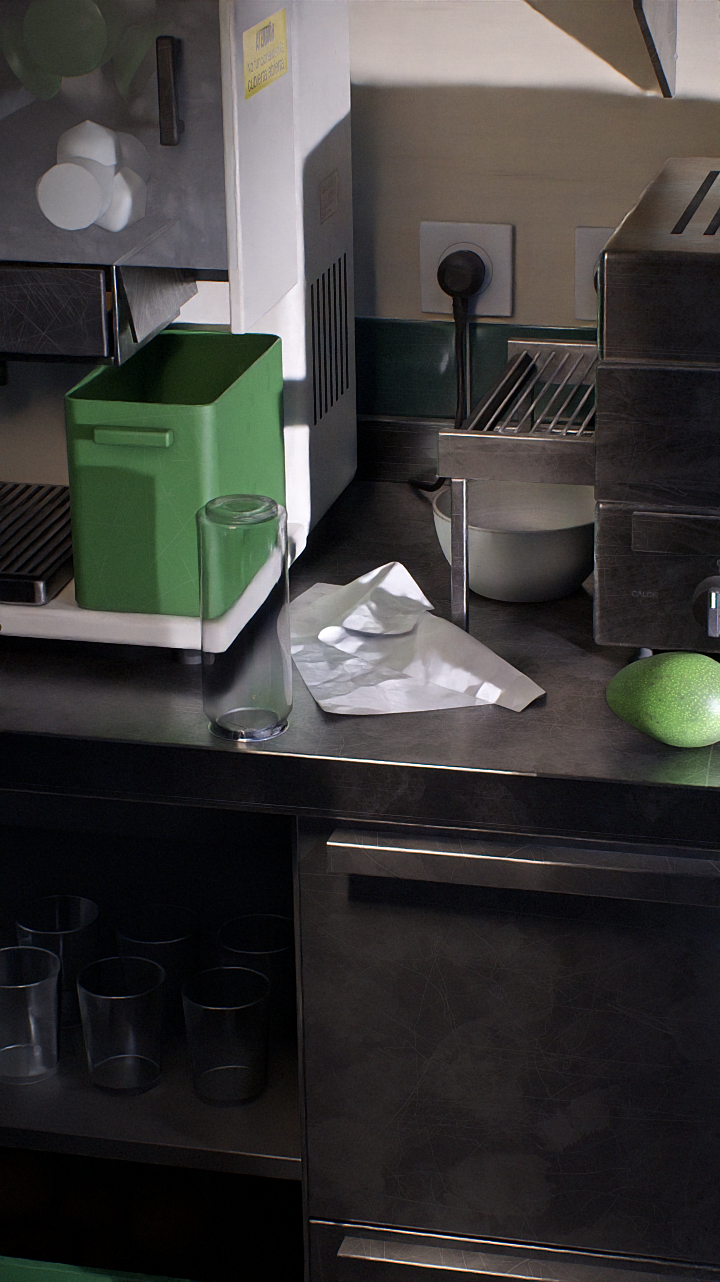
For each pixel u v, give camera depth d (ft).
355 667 7.499
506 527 8.199
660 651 7.568
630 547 7.216
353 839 7.045
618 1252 7.362
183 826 9.511
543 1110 7.246
